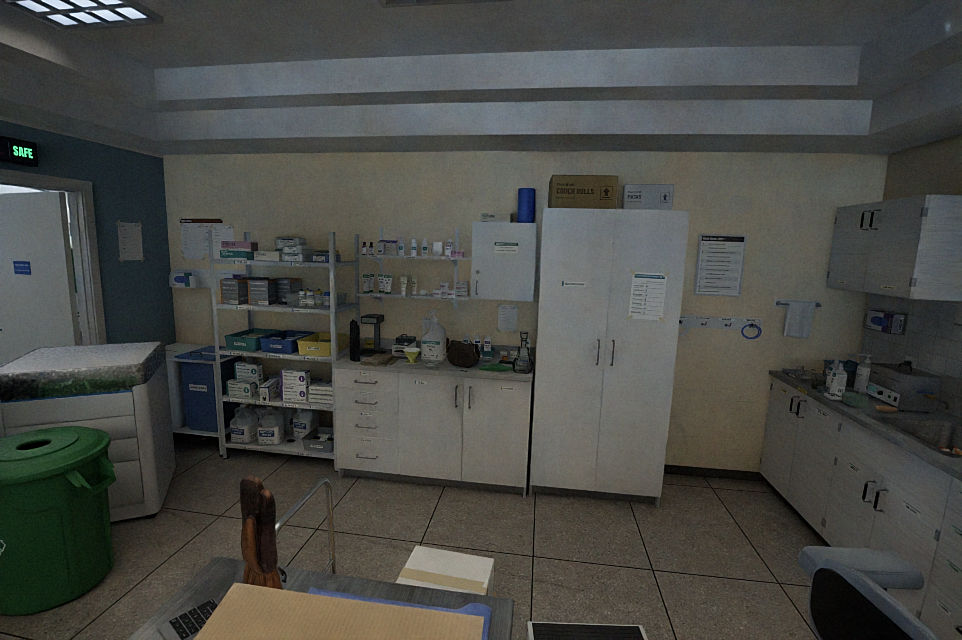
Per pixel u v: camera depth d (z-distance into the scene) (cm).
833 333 320.3
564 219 283.3
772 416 325.1
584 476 306.9
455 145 320.3
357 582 110.1
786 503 311.1
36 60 225.9
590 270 285.6
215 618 72.4
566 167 330.8
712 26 217.7
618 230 279.4
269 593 76.9
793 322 315.8
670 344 285.1
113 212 335.8
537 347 298.2
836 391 268.9
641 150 318.1
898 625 88.2
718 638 199.8
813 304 312.6
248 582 102.5
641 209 286.3
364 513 290.2
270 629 70.9
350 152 353.0
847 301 315.7
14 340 339.9
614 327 288.8
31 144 271.8
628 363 290.9
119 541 253.0
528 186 336.9
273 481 325.6
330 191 360.2
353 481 329.5
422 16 217.8
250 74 280.4
